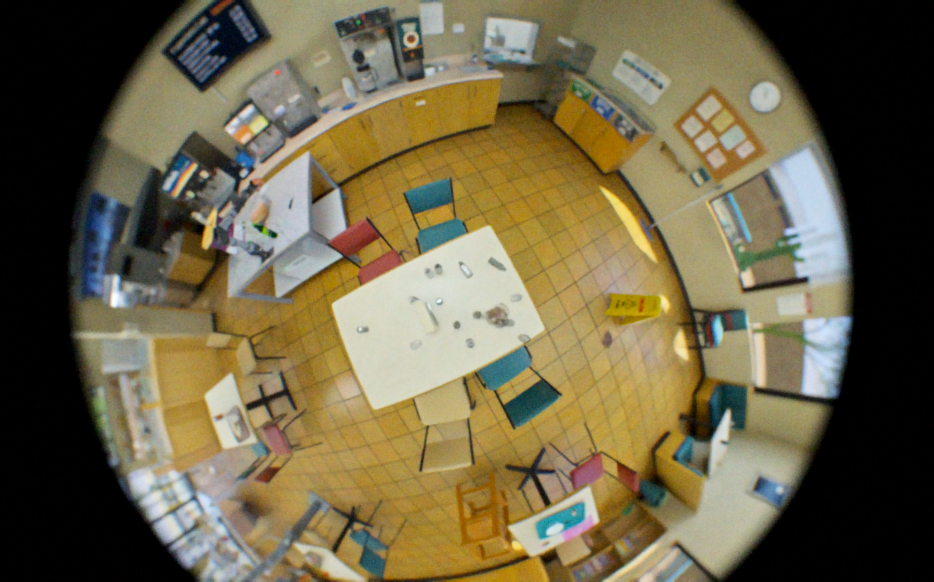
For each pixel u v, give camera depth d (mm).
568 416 1451
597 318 1653
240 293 963
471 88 1412
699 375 1410
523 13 783
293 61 594
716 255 1020
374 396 837
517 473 1321
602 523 926
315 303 1676
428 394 1120
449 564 896
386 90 1176
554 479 1276
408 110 1428
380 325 915
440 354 890
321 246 1554
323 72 876
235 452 1084
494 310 933
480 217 1861
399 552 945
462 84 1332
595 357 1573
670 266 1788
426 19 762
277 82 556
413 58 977
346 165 1684
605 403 1458
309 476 1203
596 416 1432
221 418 640
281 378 1453
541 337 1626
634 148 1438
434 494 1260
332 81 1022
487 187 1943
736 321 778
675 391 1404
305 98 843
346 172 1774
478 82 1353
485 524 788
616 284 1727
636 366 1529
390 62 1039
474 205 1891
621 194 2005
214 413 667
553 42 1187
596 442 1357
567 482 1254
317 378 1513
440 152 2066
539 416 1464
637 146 1402
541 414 1468
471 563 904
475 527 779
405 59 960
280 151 1075
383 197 1921
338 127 1211
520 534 592
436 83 1221
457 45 1156
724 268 938
